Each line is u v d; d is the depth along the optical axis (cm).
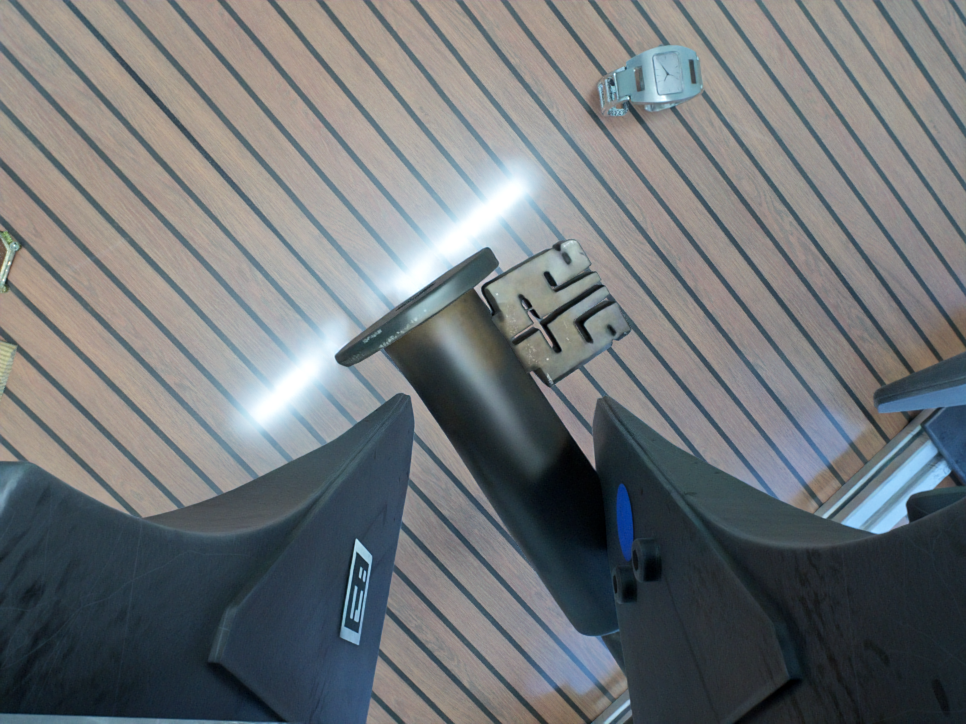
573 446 13.7
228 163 42.4
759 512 7.9
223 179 42.4
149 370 42.7
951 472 51.8
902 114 48.8
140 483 43.2
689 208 47.0
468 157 44.5
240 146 42.4
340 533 9.2
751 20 46.5
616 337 13.7
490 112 44.5
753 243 47.9
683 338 47.7
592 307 14.2
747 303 48.2
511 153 44.9
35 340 41.6
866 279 49.4
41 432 42.1
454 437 13.4
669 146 46.4
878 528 47.9
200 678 5.6
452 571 46.7
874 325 49.8
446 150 44.2
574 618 14.1
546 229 45.7
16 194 40.7
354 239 43.9
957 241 50.3
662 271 47.1
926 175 49.4
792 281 48.6
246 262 43.0
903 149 49.0
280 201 43.0
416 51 43.4
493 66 44.2
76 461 42.5
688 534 8.1
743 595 6.4
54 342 41.7
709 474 9.4
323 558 8.5
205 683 5.7
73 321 41.8
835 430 50.1
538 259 13.3
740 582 6.5
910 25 48.3
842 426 50.2
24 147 40.6
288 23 42.2
